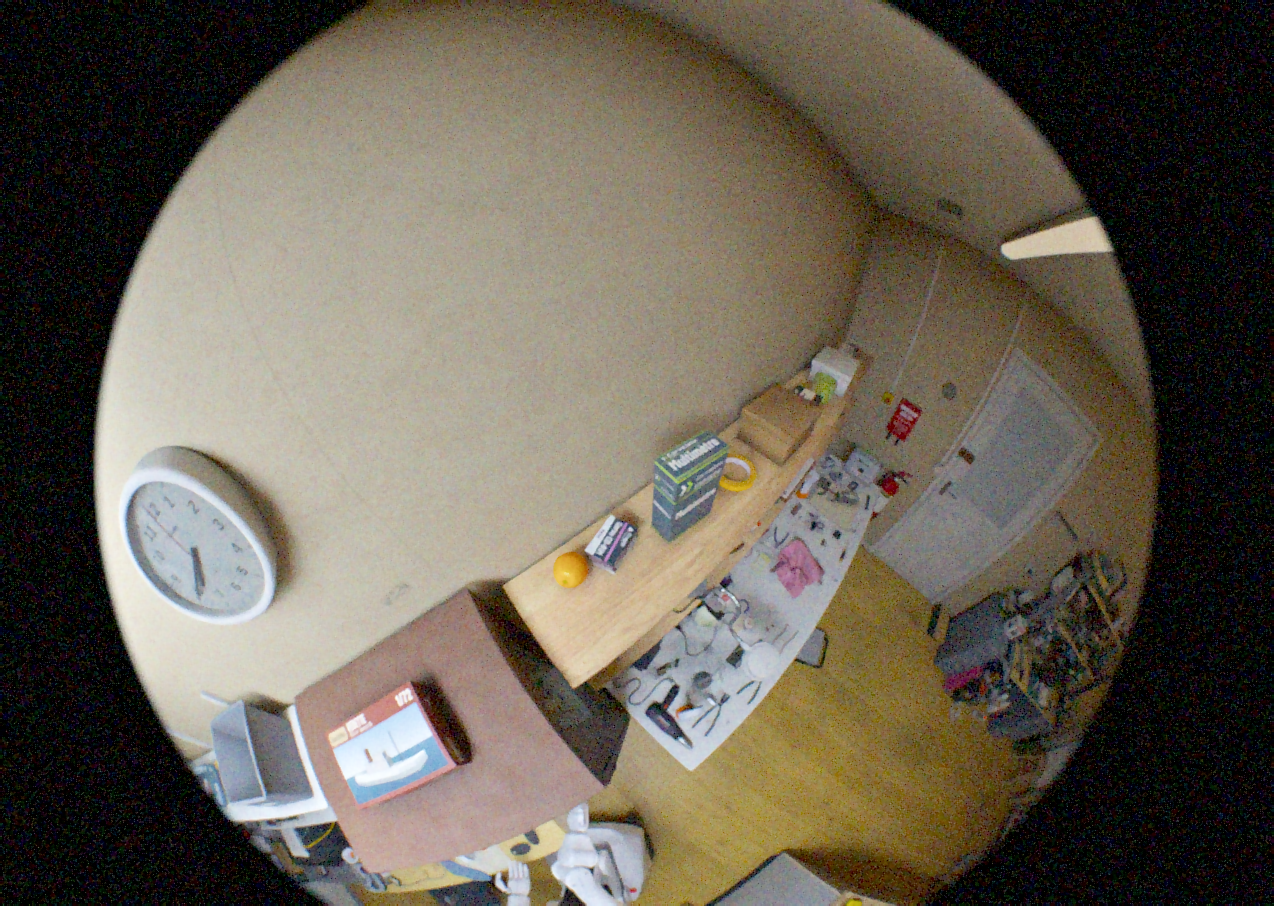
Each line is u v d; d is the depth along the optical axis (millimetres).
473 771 228
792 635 1048
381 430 247
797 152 356
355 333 180
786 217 476
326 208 93
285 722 165
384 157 98
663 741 801
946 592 1450
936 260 781
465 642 368
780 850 595
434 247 188
